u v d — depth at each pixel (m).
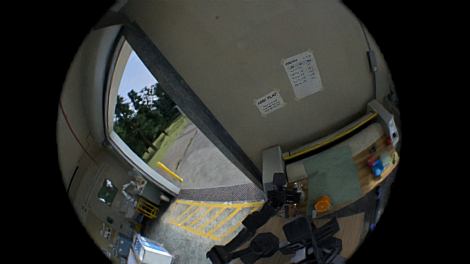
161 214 2.598
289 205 0.562
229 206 1.788
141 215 2.813
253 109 0.814
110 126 1.594
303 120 0.781
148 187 2.921
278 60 0.556
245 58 0.592
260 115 0.835
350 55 0.310
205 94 0.799
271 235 0.500
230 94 0.770
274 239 0.464
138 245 0.917
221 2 0.344
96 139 1.276
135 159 2.270
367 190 0.205
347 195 0.318
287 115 0.788
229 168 2.567
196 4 0.352
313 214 0.396
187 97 0.779
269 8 0.332
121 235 1.480
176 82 0.724
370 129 0.344
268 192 0.424
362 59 0.250
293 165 0.727
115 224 1.670
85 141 1.152
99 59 0.332
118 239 1.135
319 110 0.690
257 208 1.477
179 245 1.450
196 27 0.479
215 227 1.557
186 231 1.728
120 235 1.419
